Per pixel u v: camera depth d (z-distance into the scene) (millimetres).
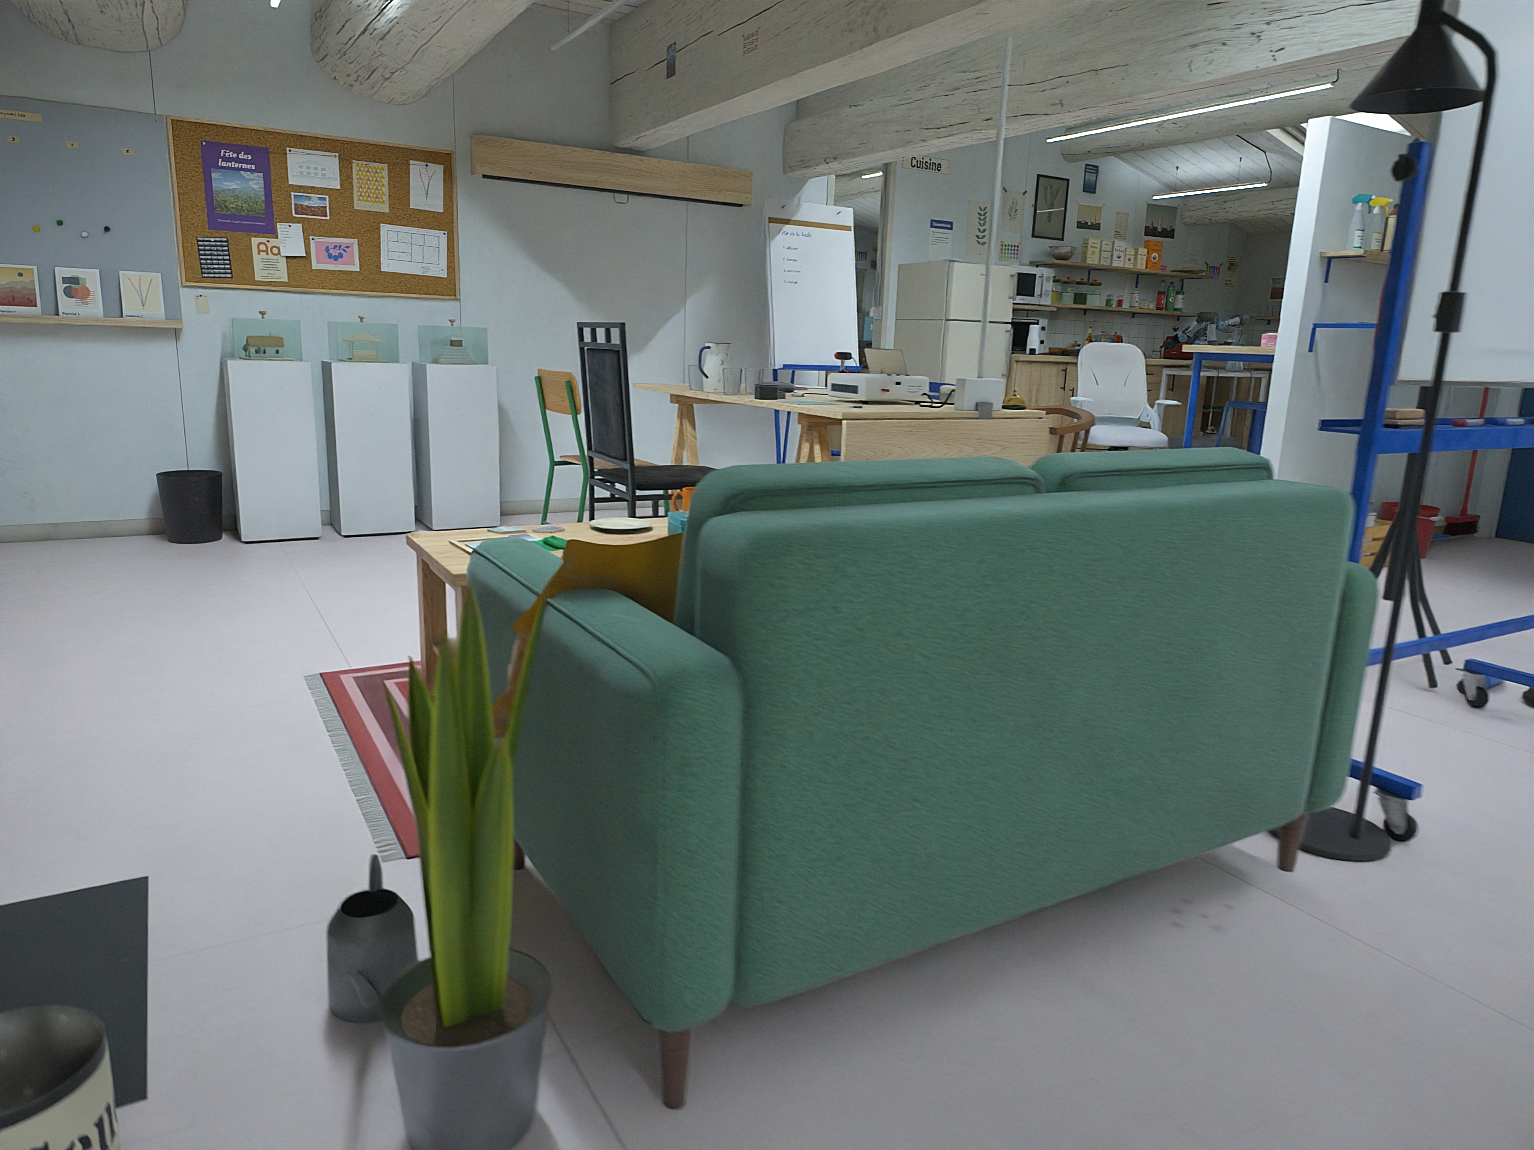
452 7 3263
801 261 5553
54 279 4132
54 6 3560
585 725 1252
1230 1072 1374
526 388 5224
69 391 4246
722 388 3880
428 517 4837
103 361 4284
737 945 1222
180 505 4300
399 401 4581
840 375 3550
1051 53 3982
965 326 6853
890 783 1270
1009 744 1371
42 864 1781
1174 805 1585
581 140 5102
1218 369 8009
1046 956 1622
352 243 4657
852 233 5719
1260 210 7938
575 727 1288
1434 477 5317
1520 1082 1376
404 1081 1150
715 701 1108
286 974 1506
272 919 1643
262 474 4359
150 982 1476
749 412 5920
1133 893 1821
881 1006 1484
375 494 4613
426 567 2580
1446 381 2116
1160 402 6451
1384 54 3037
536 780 1450
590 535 2671
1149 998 1526
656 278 5457
